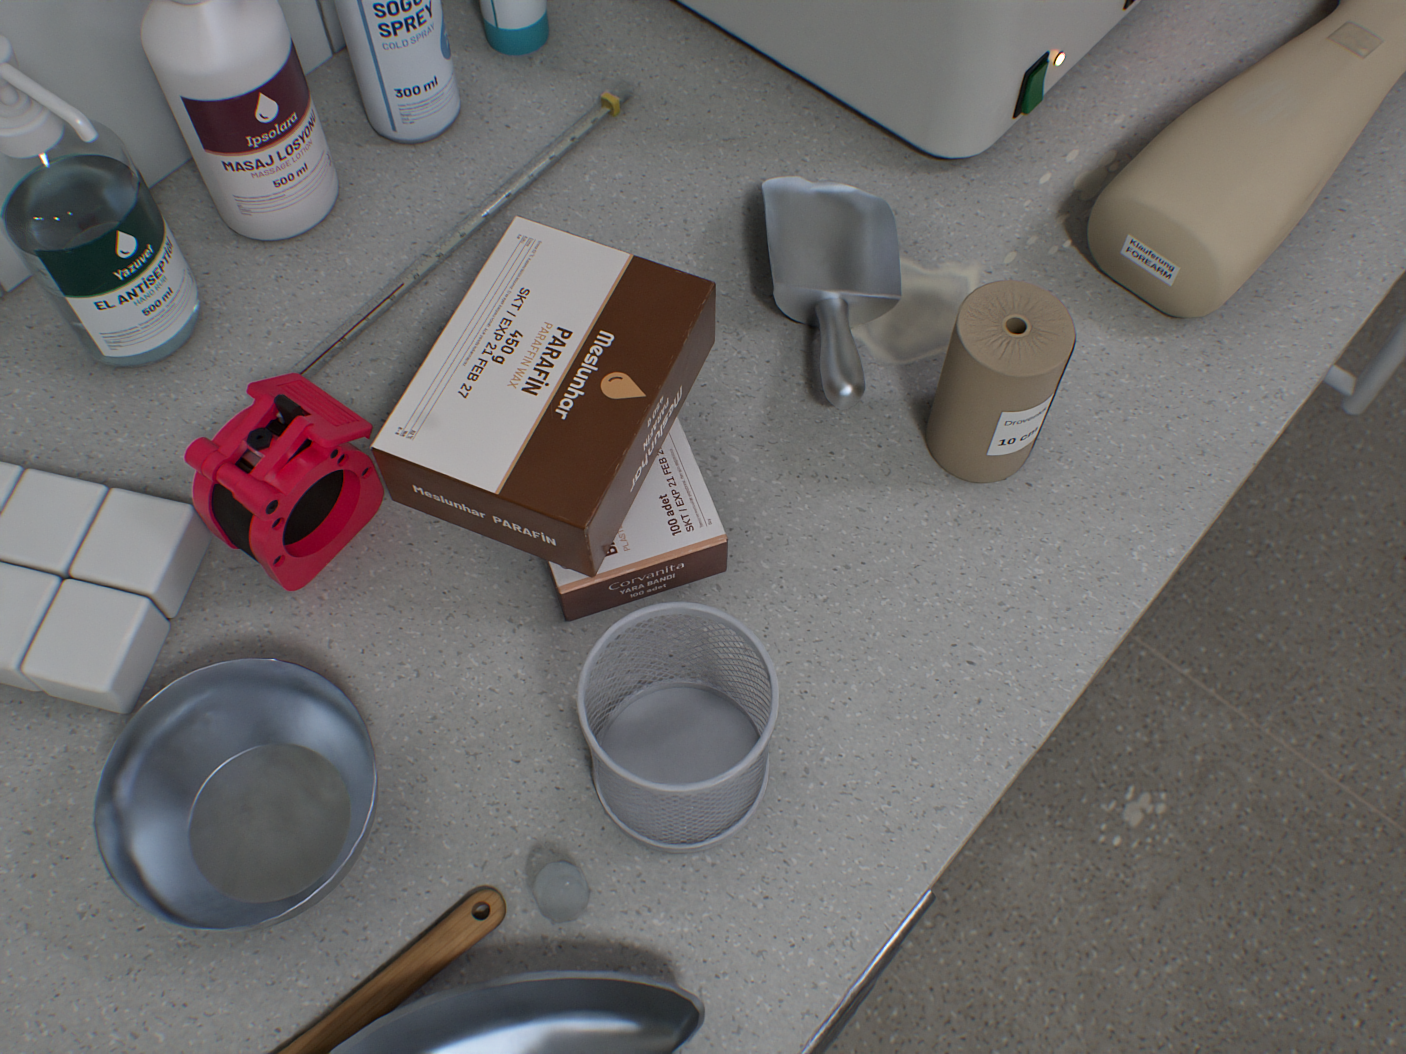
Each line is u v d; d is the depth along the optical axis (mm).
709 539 649
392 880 606
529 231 673
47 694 645
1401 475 1758
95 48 705
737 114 826
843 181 802
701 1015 542
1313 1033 1430
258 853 607
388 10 721
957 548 688
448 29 859
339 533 673
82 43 697
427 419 620
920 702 649
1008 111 785
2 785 624
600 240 779
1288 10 877
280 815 615
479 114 824
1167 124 827
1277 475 1756
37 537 647
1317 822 1539
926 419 724
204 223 782
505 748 636
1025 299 637
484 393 627
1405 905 1495
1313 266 777
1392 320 1876
